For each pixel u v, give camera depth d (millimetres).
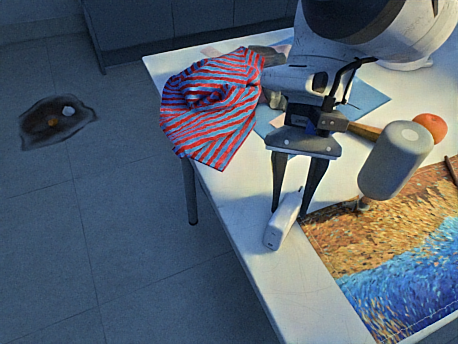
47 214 1308
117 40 1785
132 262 1199
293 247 472
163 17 1798
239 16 1995
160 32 1855
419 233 494
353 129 616
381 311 420
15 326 1046
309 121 385
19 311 1075
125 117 1687
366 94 708
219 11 1914
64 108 1639
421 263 465
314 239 481
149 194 1392
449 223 507
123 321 1071
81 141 1566
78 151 1526
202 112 614
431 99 709
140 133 1619
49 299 1103
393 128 395
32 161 1475
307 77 334
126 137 1597
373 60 378
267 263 455
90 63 1972
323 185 546
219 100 641
